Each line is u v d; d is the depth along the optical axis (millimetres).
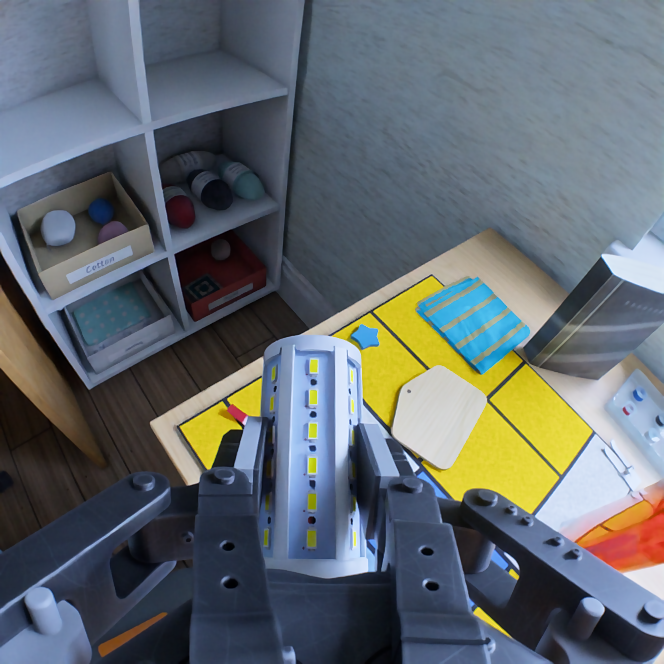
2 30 585
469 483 401
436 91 631
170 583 664
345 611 62
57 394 876
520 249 661
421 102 666
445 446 416
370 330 486
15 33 610
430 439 418
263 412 144
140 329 1128
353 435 137
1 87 671
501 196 641
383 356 476
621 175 469
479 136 615
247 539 70
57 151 627
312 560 109
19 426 1055
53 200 931
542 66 475
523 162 579
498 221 670
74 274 844
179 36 870
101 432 1096
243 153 1144
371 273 1025
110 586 72
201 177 1037
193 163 1091
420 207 795
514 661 52
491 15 486
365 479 120
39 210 921
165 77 831
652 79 372
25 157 611
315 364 139
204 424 401
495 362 486
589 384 498
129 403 1160
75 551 64
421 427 425
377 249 963
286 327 1393
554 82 475
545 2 418
